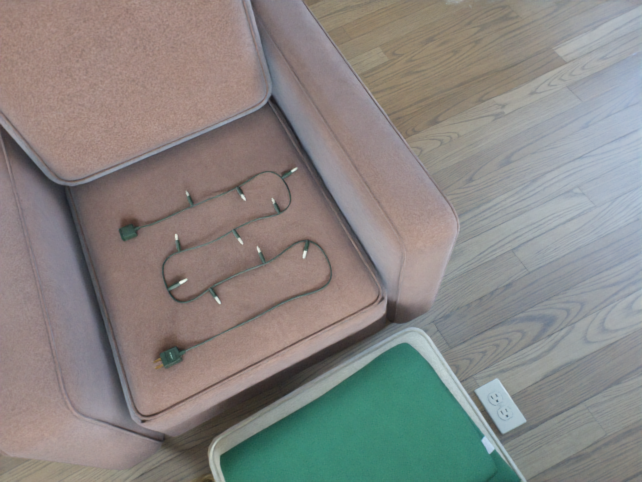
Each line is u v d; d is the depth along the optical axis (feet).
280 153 3.828
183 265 3.466
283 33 3.655
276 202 3.632
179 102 3.596
